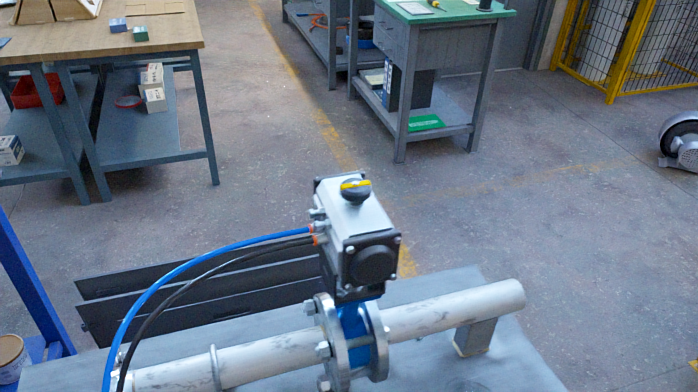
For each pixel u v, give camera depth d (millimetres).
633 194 2652
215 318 1314
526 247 2286
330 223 627
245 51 4230
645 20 3192
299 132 3110
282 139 3033
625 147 3060
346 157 2883
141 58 2125
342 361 729
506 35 3856
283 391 869
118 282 1226
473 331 894
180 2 2574
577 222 2445
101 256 2168
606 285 2103
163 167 2749
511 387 886
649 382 1729
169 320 1128
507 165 2857
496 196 2606
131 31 2207
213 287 1222
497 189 2658
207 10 5164
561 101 3577
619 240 2343
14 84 3116
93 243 2234
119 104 2857
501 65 4012
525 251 2263
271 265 1226
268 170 2752
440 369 913
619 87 3478
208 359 741
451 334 978
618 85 3463
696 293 2078
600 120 3348
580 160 2922
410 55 2439
